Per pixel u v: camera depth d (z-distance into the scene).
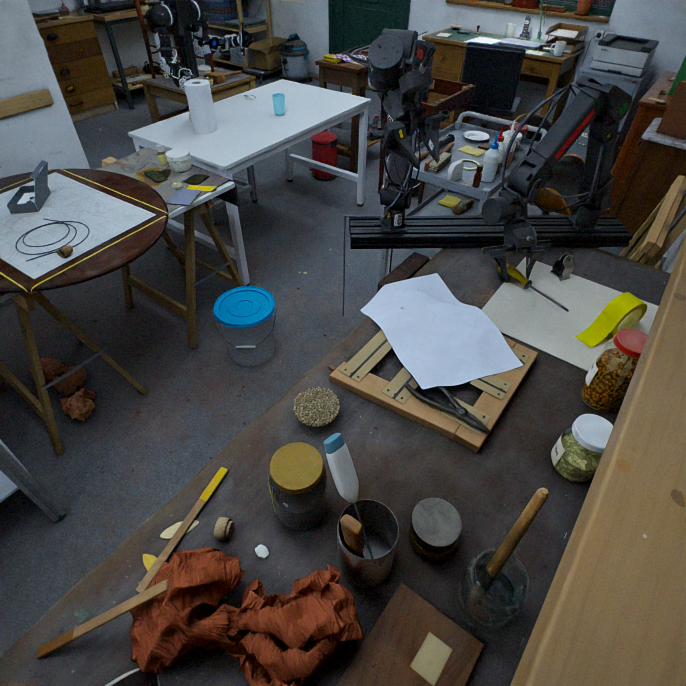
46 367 2.029
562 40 3.814
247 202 3.305
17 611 1.391
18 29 1.990
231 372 2.118
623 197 2.535
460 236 1.267
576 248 1.302
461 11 4.224
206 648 0.565
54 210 1.608
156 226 1.531
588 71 3.397
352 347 1.007
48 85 2.182
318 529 0.714
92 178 1.796
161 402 1.988
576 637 0.144
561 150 1.014
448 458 0.807
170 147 2.212
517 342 1.021
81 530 1.579
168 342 2.257
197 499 0.749
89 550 1.530
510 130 1.826
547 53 3.581
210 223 1.962
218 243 2.063
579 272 1.217
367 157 3.902
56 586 1.446
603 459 0.209
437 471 0.789
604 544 0.166
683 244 0.343
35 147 2.256
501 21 4.072
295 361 2.172
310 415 0.827
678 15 3.332
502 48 3.157
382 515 0.653
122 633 0.608
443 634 0.597
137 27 4.998
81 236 1.483
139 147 2.392
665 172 2.348
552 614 0.150
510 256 1.269
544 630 0.148
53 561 1.502
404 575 0.666
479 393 0.915
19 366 2.133
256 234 2.989
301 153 3.953
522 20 3.968
